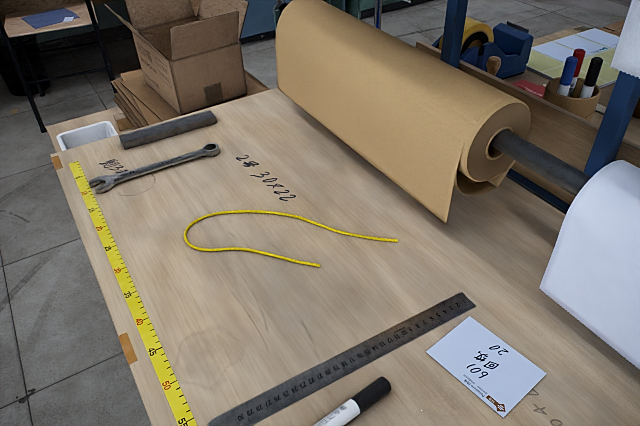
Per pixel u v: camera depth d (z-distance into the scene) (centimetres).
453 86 61.7
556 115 78.7
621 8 80.5
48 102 278.7
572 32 125.0
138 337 59.0
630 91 64.9
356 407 50.1
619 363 54.6
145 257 69.1
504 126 59.7
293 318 60.5
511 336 57.7
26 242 192.0
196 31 110.8
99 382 145.6
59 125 145.8
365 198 77.5
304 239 70.9
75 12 254.1
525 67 107.6
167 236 72.2
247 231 72.6
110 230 73.6
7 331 160.4
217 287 64.6
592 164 73.4
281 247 69.8
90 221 75.3
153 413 51.8
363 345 57.2
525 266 65.8
